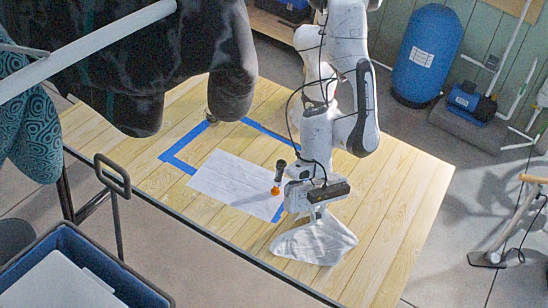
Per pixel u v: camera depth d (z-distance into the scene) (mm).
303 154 1342
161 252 2266
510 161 3184
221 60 669
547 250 2622
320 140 1305
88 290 1456
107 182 1371
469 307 2272
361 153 1297
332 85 1728
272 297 2181
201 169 1640
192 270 2221
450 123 3256
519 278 2444
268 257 1422
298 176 1319
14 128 630
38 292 1415
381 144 1880
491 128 3274
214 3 681
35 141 653
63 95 939
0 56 569
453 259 2486
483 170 3064
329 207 1601
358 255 1474
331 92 1753
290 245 1464
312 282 1380
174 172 1613
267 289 2208
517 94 3055
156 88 776
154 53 738
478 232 2653
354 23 1253
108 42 597
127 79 791
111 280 1659
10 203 2314
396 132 3209
